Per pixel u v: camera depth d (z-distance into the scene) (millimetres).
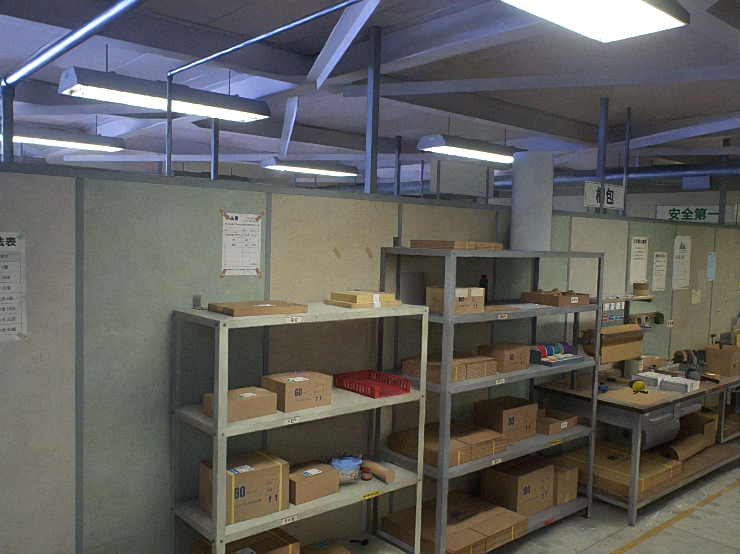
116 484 2864
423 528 3741
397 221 3855
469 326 4345
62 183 2637
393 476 3378
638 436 4290
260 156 8012
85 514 2785
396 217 3848
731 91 4943
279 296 3351
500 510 4023
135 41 3539
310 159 7845
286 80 4207
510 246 4246
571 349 4412
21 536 2625
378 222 3758
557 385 4868
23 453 2609
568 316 5115
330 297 3567
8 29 3925
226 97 4440
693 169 6535
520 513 4093
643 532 4251
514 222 4198
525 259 4700
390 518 3862
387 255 3821
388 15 3484
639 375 5044
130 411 2883
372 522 3886
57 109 5218
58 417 2687
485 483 4242
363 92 4203
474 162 8884
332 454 3651
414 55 3507
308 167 8183
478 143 6157
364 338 3748
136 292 2865
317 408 3063
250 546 3005
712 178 6425
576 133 6367
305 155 7859
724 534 4256
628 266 5679
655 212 10046
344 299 3316
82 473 2763
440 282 4132
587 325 5306
